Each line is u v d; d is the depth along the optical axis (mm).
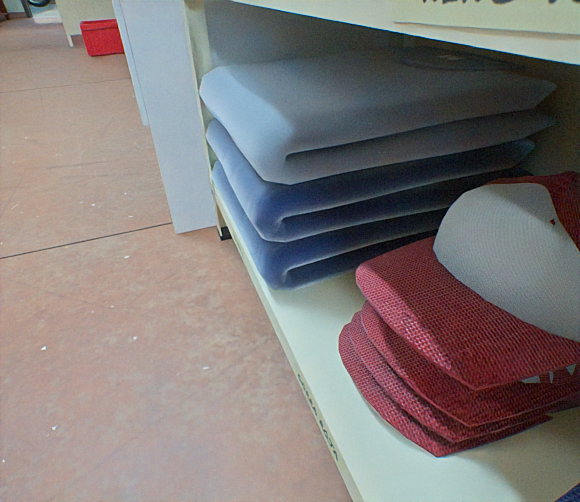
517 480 301
